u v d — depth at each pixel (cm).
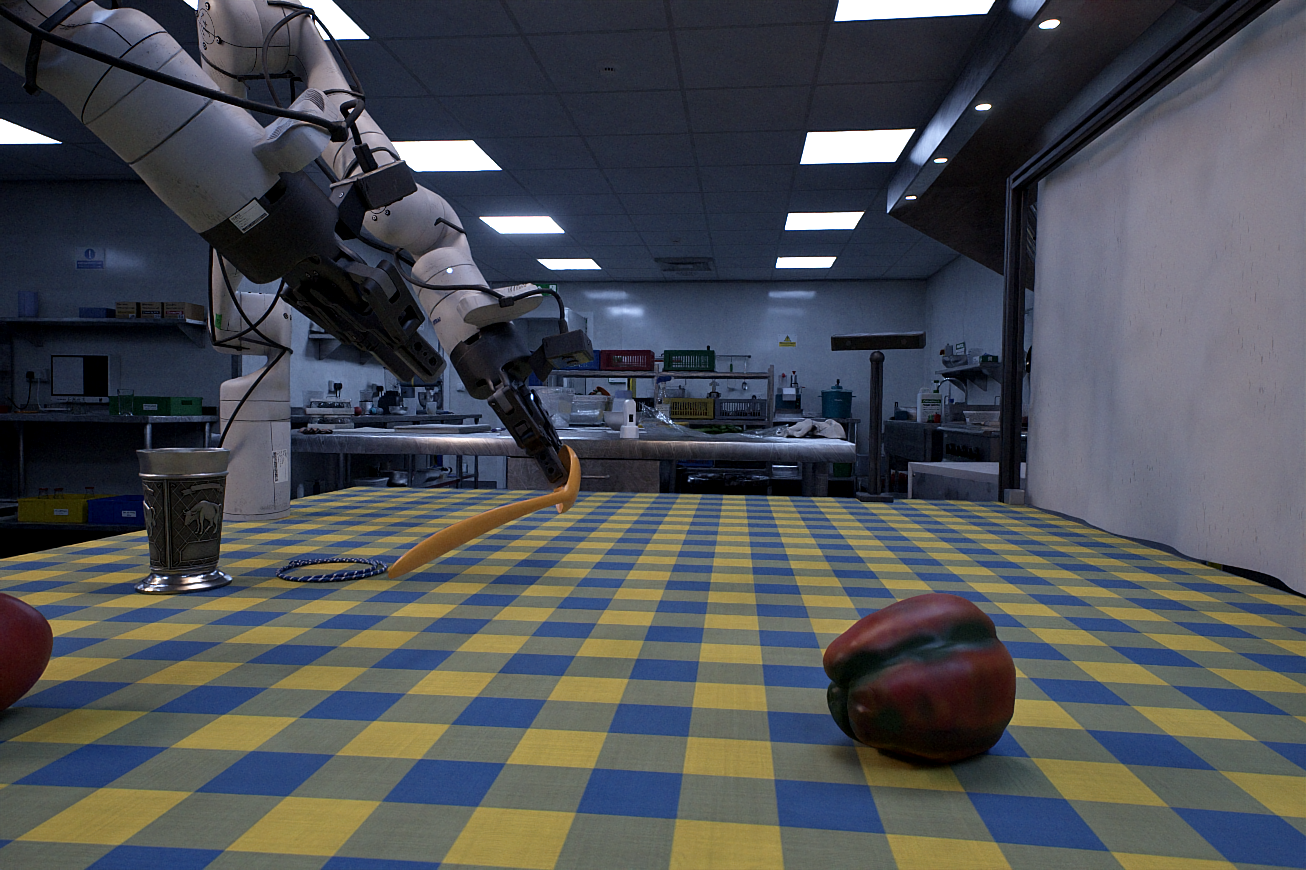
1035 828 33.6
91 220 560.1
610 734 42.2
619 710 45.6
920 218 532.7
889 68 356.3
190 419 525.0
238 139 48.4
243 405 116.8
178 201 48.7
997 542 106.4
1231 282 92.2
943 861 31.0
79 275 562.0
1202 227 99.8
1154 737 43.3
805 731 43.0
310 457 644.1
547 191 563.3
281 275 52.3
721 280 938.9
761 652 56.7
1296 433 81.3
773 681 50.8
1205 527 95.8
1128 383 113.5
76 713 44.8
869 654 38.4
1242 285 90.8
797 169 505.0
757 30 321.8
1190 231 102.4
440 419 741.0
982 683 37.9
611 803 35.0
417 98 397.7
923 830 33.2
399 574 51.8
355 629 61.4
